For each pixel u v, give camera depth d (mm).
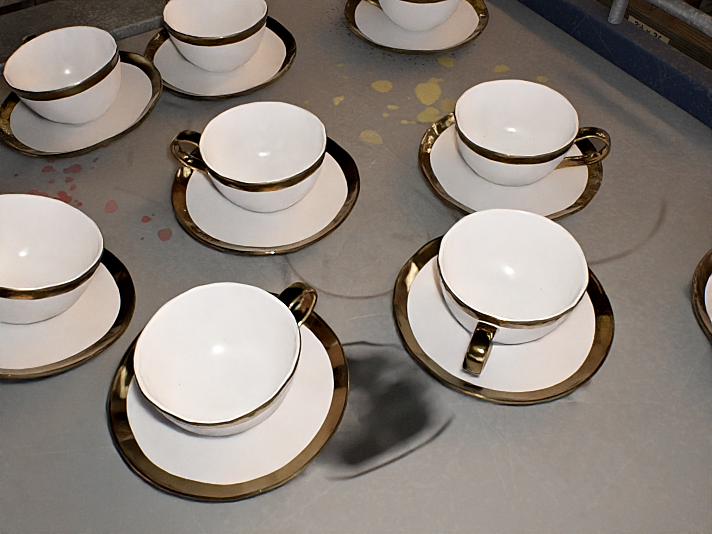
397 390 391
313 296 384
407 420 379
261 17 546
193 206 470
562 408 384
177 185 476
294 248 437
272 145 490
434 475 359
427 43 603
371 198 492
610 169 511
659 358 405
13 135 522
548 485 355
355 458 365
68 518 345
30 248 421
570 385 375
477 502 350
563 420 379
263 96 570
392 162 517
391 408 384
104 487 355
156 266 452
